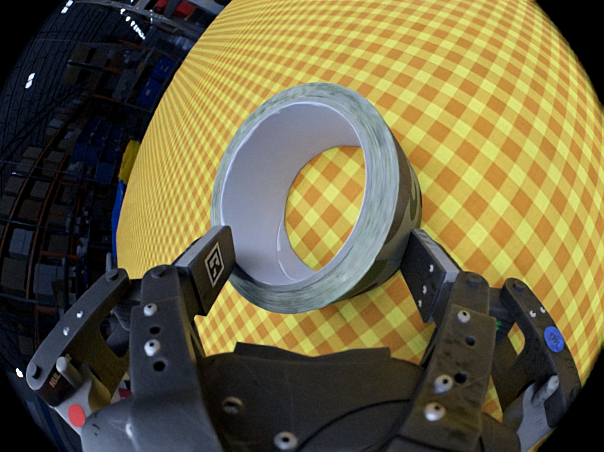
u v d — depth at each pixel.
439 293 0.063
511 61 0.062
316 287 0.080
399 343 0.104
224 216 0.122
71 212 3.744
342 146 0.140
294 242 0.156
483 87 0.081
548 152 0.056
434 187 0.103
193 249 0.078
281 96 0.103
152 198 0.385
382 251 0.069
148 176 0.436
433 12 0.093
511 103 0.070
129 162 1.763
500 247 0.078
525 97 0.062
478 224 0.087
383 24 0.123
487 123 0.082
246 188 0.135
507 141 0.075
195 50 0.436
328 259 0.138
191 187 0.267
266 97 0.196
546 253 0.058
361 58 0.135
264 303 0.093
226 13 0.378
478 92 0.084
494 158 0.081
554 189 0.055
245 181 0.133
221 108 0.251
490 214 0.083
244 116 0.214
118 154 3.324
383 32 0.123
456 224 0.094
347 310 0.126
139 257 0.417
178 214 0.284
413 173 0.094
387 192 0.067
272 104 0.106
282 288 0.088
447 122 0.098
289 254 0.147
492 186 0.082
